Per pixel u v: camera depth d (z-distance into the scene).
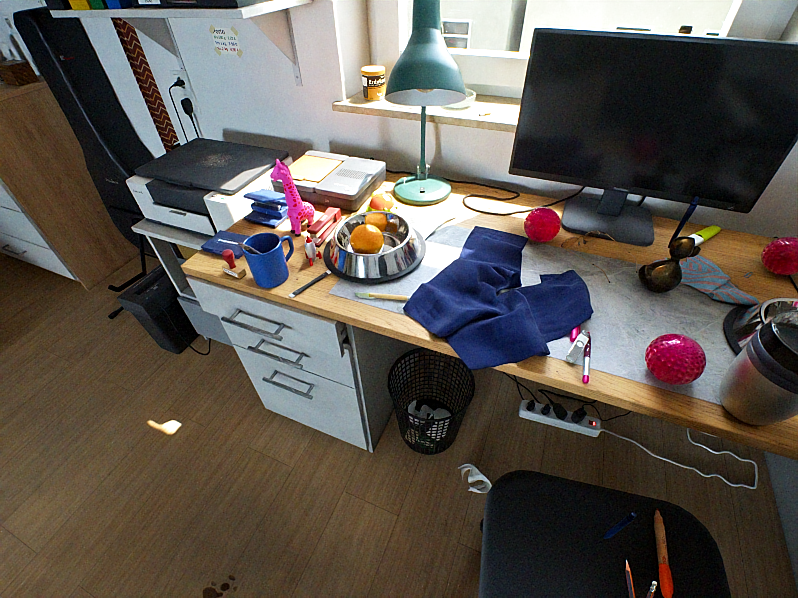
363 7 1.168
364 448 1.268
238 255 0.918
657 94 0.758
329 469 1.279
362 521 1.161
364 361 0.996
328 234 0.983
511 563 0.685
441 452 1.311
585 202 1.046
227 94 1.359
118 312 1.832
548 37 0.768
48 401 1.492
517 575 0.671
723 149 0.772
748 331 0.674
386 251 0.832
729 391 0.577
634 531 0.714
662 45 0.706
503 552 0.698
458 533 1.130
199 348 1.673
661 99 0.761
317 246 0.947
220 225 1.138
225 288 0.886
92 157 1.658
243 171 1.164
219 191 1.100
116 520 1.174
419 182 1.121
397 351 1.277
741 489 1.188
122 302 1.463
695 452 1.280
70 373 1.590
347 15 1.102
